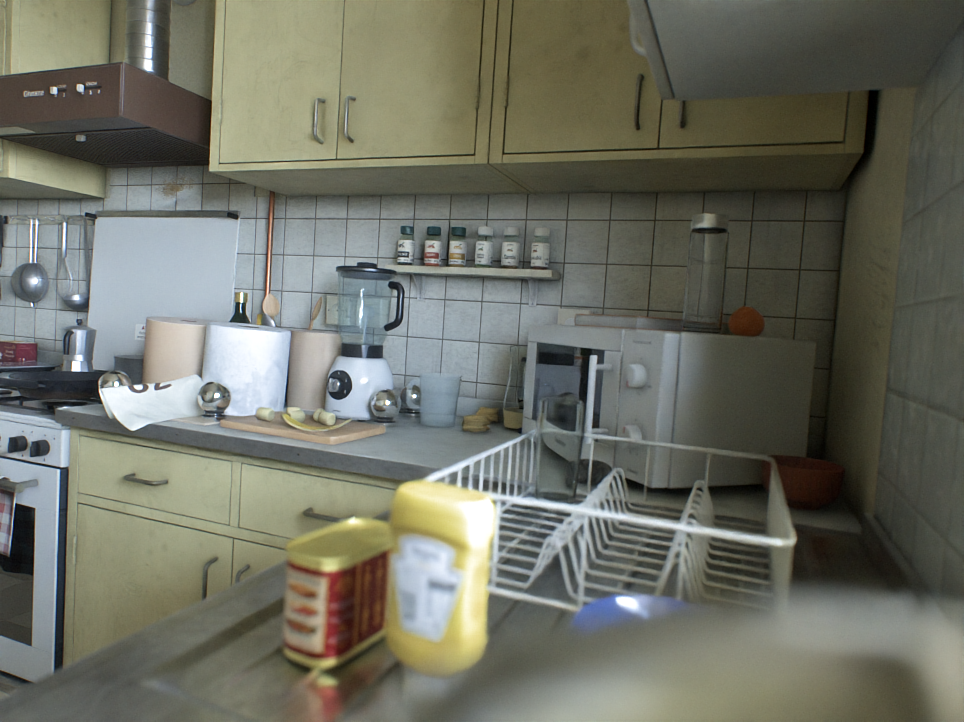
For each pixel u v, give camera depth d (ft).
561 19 4.426
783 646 0.205
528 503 1.919
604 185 5.112
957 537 1.828
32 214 7.886
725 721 0.198
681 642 0.217
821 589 2.324
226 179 6.811
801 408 3.768
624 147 4.299
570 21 4.405
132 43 6.376
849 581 2.404
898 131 3.177
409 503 1.466
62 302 7.742
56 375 5.840
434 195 5.957
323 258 6.407
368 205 6.208
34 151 6.680
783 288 4.934
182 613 1.817
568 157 4.435
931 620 0.205
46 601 5.086
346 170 5.167
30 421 5.114
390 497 4.033
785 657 0.202
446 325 5.950
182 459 4.634
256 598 1.952
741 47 2.523
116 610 4.911
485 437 4.862
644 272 5.301
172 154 6.550
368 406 5.195
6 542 5.110
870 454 3.180
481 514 1.427
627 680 0.216
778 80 2.821
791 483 3.305
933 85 2.513
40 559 5.097
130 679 1.496
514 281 5.703
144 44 6.380
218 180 6.849
